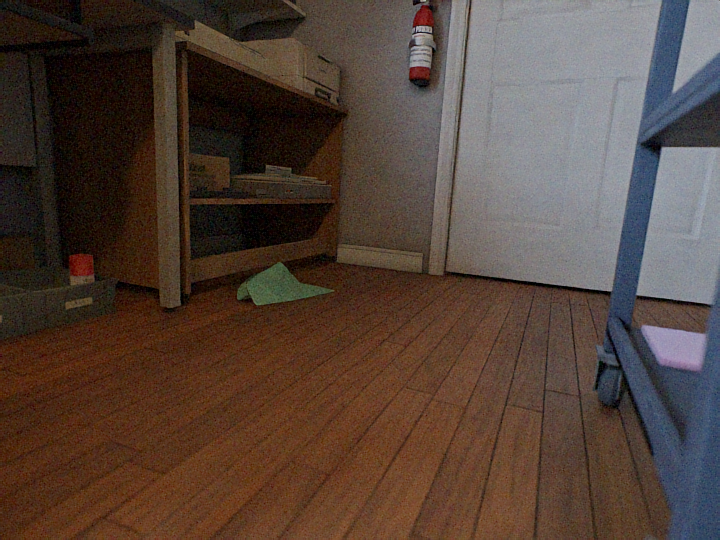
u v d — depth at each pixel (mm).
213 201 1353
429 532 481
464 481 569
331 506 511
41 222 1346
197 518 483
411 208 1982
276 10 1977
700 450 294
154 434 634
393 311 1338
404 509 513
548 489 564
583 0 1649
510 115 1796
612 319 726
